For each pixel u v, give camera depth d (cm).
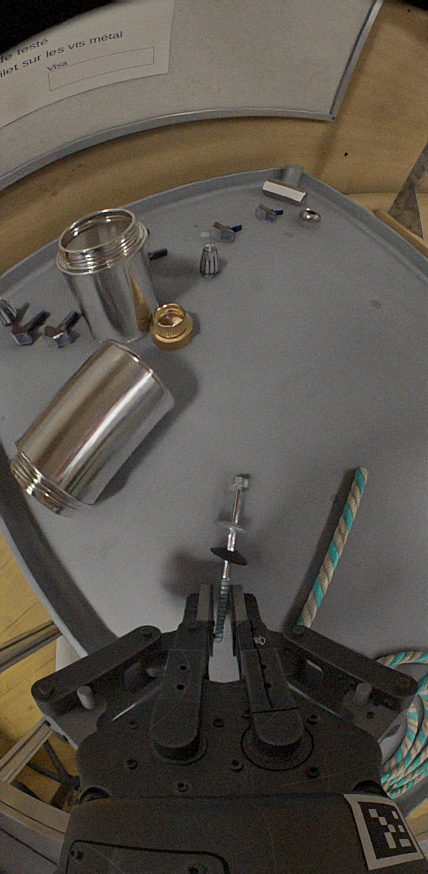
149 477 17.0
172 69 7.7
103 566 15.4
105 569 15.4
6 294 18.1
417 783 13.5
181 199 23.0
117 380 12.5
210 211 23.6
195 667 7.9
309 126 21.7
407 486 19.4
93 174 16.0
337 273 23.4
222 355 19.5
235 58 8.1
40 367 17.4
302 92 14.8
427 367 22.4
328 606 16.8
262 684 7.4
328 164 30.7
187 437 17.9
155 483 17.0
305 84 13.5
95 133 11.3
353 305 22.6
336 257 24.1
